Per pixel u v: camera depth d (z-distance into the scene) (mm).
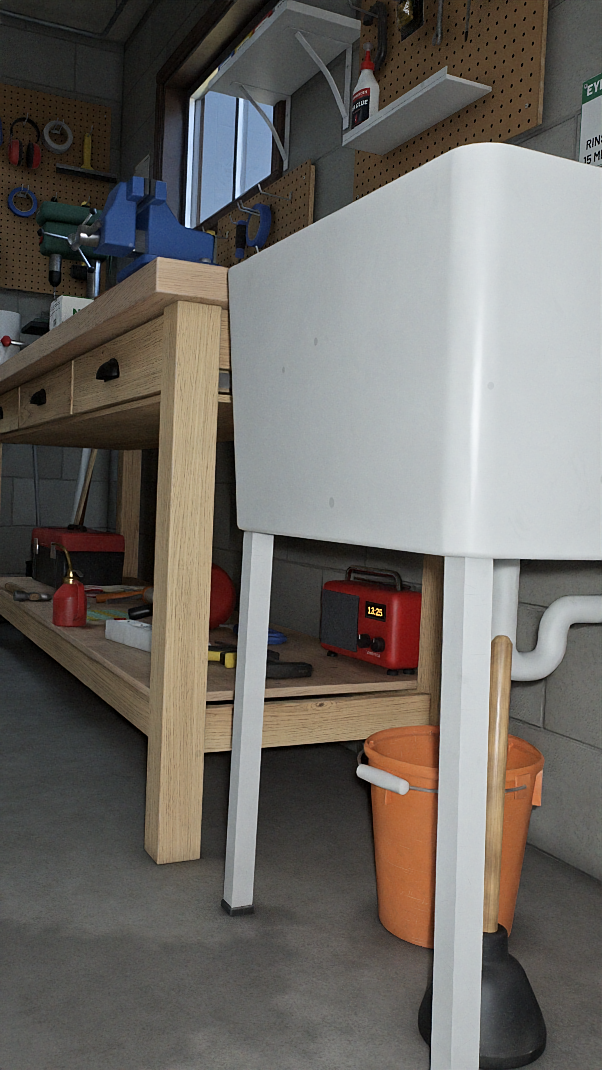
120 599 2592
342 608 1850
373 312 905
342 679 1679
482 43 1698
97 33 3790
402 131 1870
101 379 1793
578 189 801
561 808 1512
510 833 1189
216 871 1416
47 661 3064
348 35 2139
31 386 2488
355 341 938
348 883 1393
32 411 2469
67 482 3974
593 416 838
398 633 1719
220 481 2878
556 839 1521
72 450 3975
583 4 1502
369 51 1924
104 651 1864
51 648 2256
